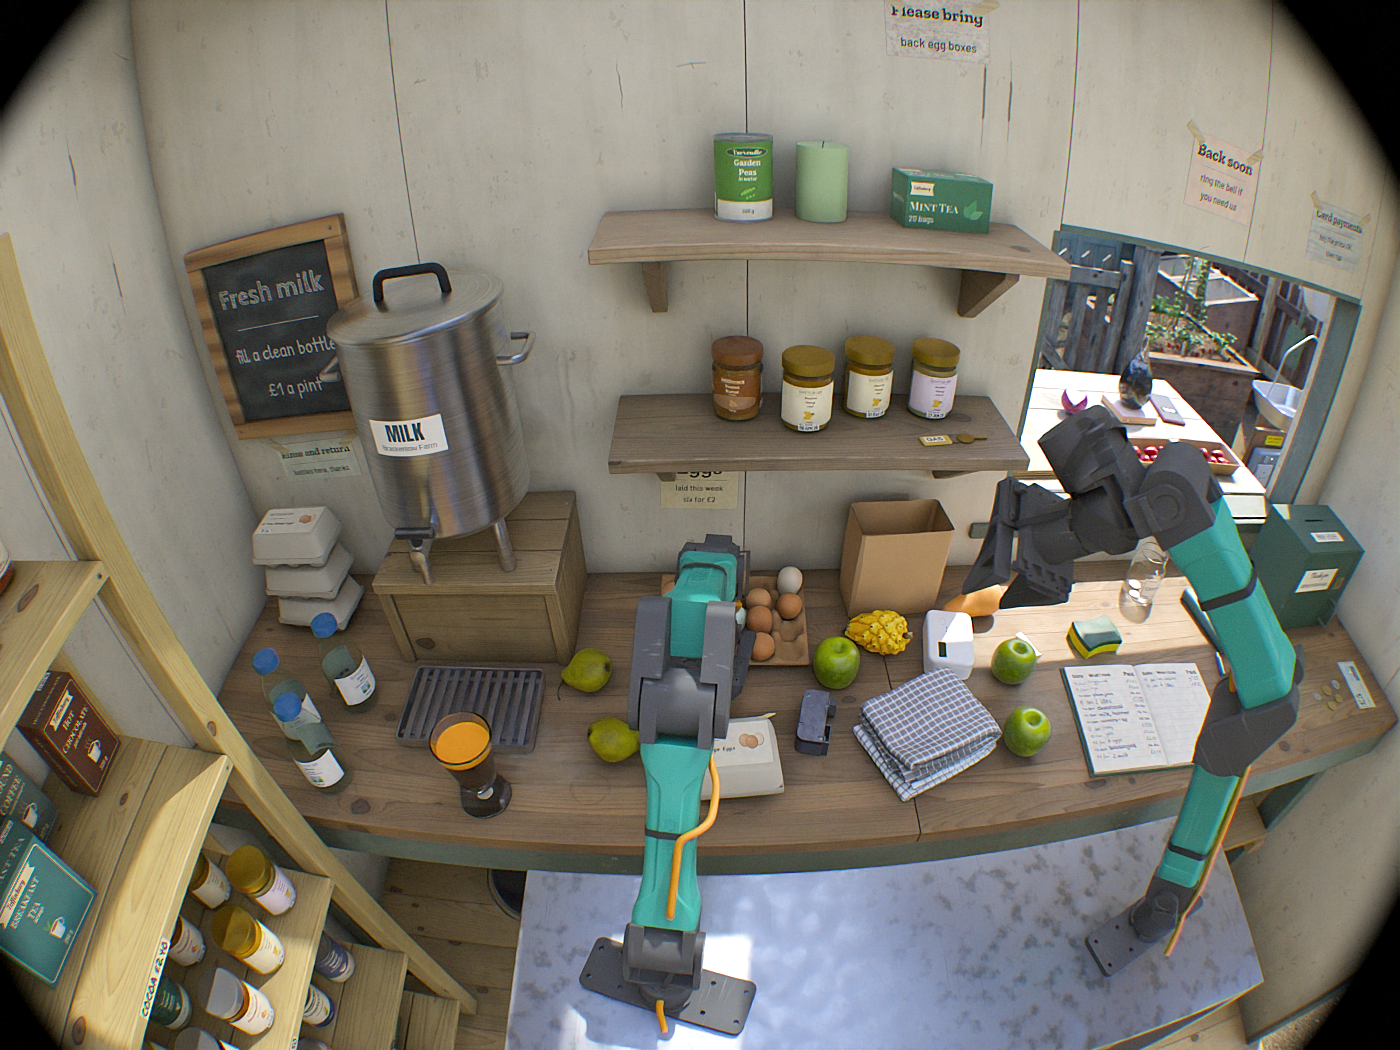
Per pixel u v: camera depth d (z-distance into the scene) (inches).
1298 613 41.52
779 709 42.06
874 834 35.01
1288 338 123.76
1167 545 19.39
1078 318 117.23
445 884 67.22
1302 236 32.20
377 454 34.18
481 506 36.74
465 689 42.85
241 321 38.79
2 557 18.30
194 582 41.12
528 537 43.93
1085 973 25.97
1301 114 26.67
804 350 37.88
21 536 24.69
